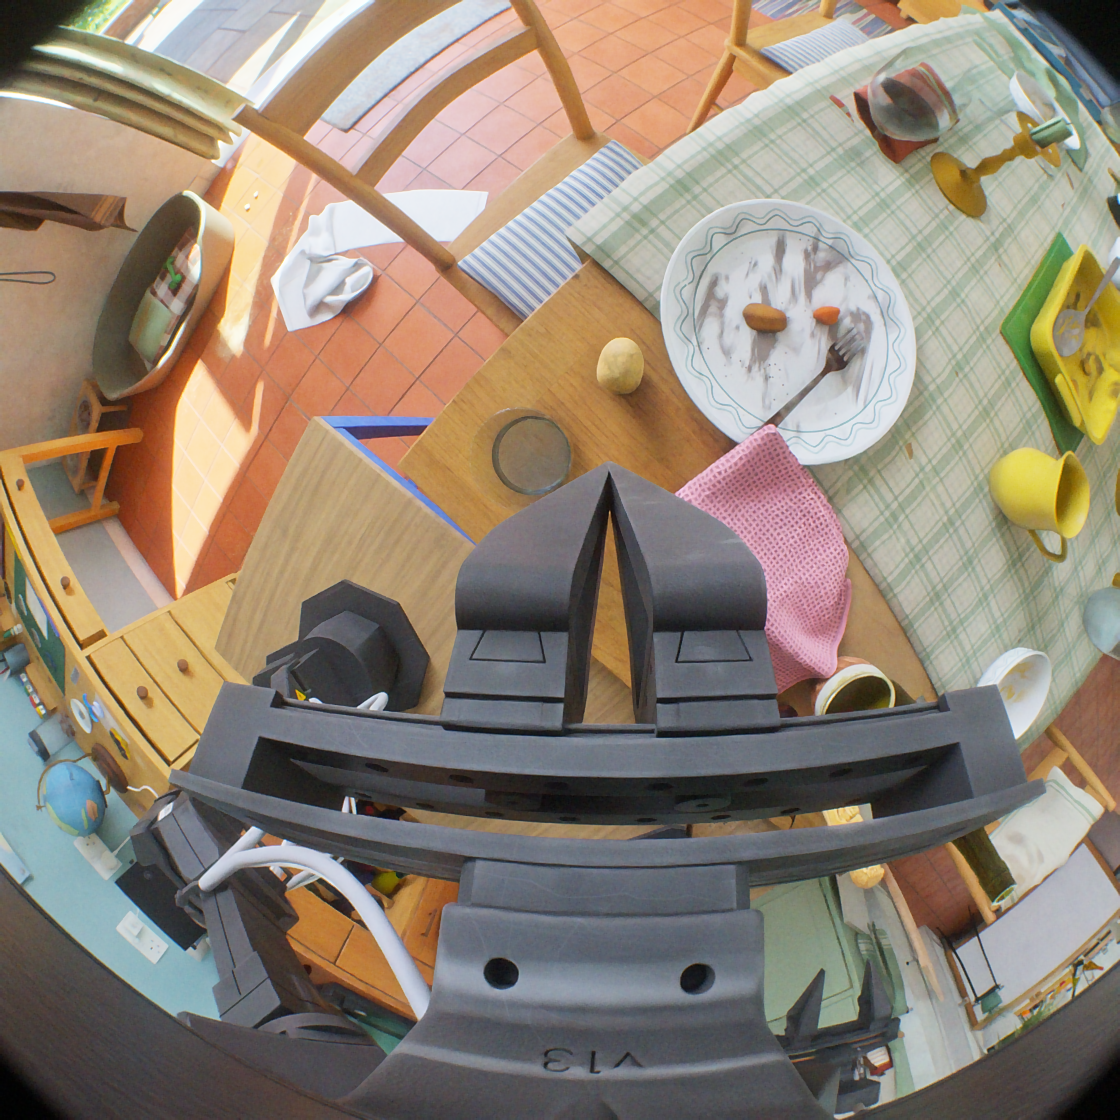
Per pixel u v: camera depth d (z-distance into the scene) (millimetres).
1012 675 419
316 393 1175
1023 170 206
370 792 84
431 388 1141
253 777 64
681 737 66
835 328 349
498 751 64
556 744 64
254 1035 53
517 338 398
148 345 1062
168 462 1301
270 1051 50
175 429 1259
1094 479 326
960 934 1743
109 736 728
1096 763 1224
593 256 355
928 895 1574
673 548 80
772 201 304
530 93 830
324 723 69
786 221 314
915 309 330
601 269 369
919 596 417
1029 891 1384
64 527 1101
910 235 302
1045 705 422
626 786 63
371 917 106
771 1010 944
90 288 827
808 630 422
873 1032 222
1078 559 364
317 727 68
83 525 1228
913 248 306
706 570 73
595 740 64
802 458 377
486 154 914
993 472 354
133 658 830
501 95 837
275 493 557
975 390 341
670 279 345
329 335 1118
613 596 463
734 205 312
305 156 308
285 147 282
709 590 71
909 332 322
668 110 813
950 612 418
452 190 957
